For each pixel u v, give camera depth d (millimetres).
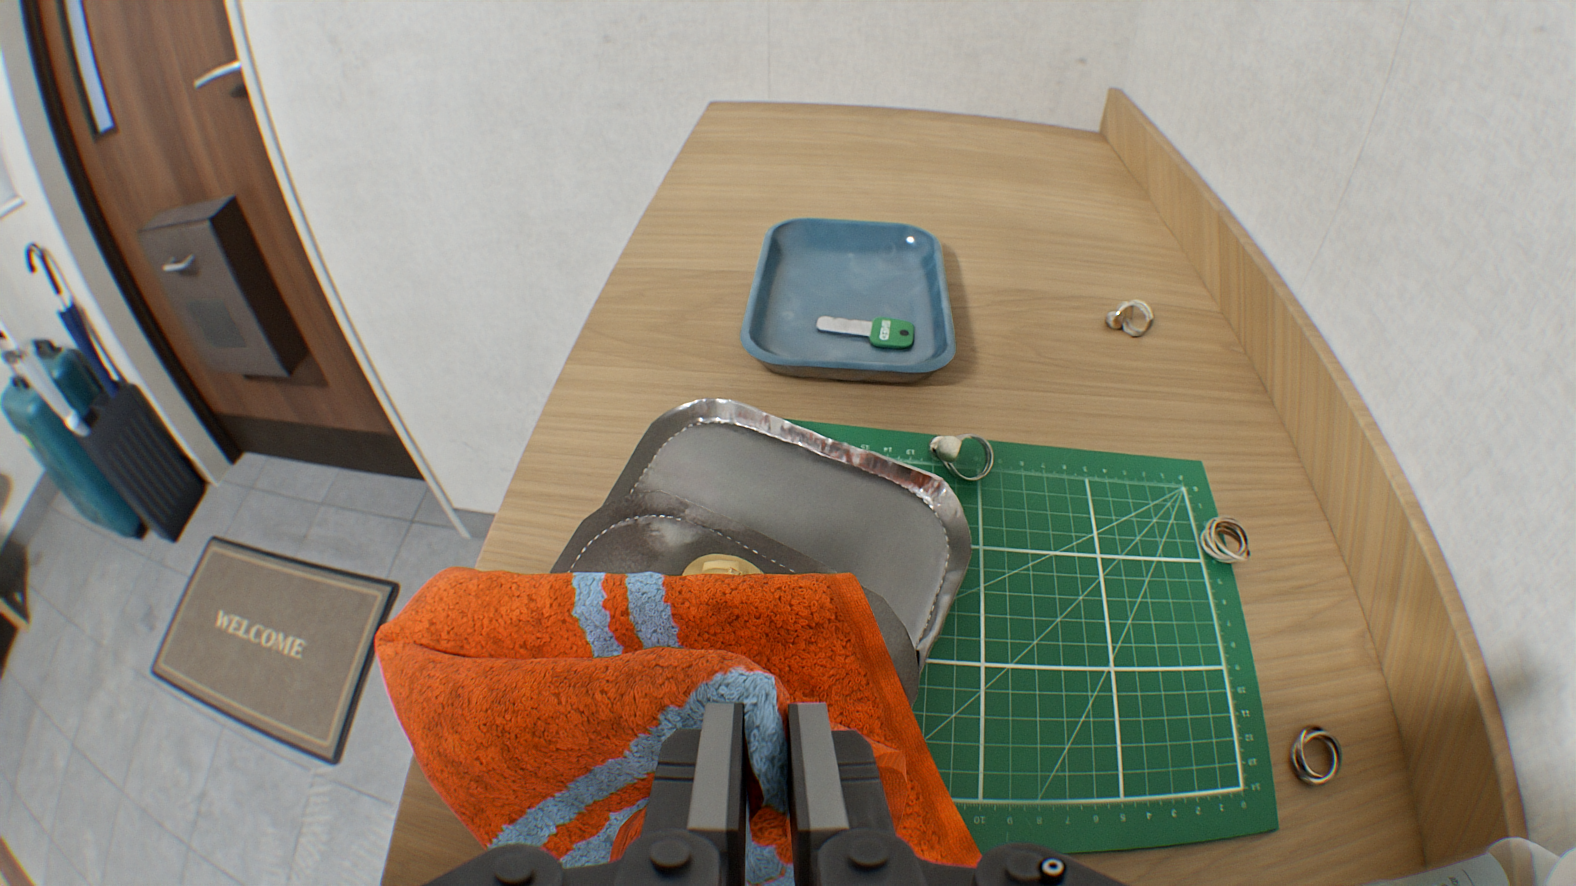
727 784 82
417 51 549
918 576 221
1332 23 249
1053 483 274
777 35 555
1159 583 238
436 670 160
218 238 753
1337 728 188
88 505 919
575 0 525
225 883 595
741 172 481
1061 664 215
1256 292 337
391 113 598
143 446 992
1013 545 252
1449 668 161
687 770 90
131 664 835
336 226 706
